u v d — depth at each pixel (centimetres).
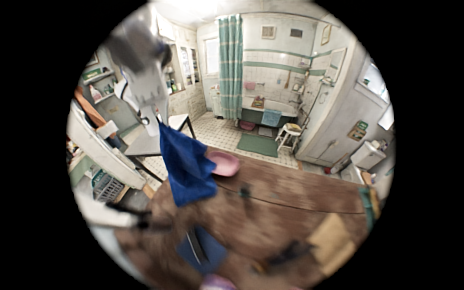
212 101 201.7
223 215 19.6
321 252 7.9
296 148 136.6
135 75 8.5
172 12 43.9
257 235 15.6
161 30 55.4
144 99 11.2
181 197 21.5
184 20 71.6
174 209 19.7
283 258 8.9
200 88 215.7
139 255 7.0
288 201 21.0
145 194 87.0
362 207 11.1
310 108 106.5
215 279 7.5
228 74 109.4
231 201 22.4
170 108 151.8
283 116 141.7
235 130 191.8
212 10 59.1
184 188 24.3
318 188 22.0
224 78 115.2
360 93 34.6
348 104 49.3
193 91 196.1
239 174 28.6
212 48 146.9
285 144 157.6
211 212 20.1
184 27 88.3
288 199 21.4
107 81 51.6
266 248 13.0
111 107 72.3
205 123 217.4
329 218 13.9
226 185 25.9
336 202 16.8
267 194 23.3
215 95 188.1
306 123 117.3
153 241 12.0
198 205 21.3
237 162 29.3
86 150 26.2
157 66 10.2
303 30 63.6
